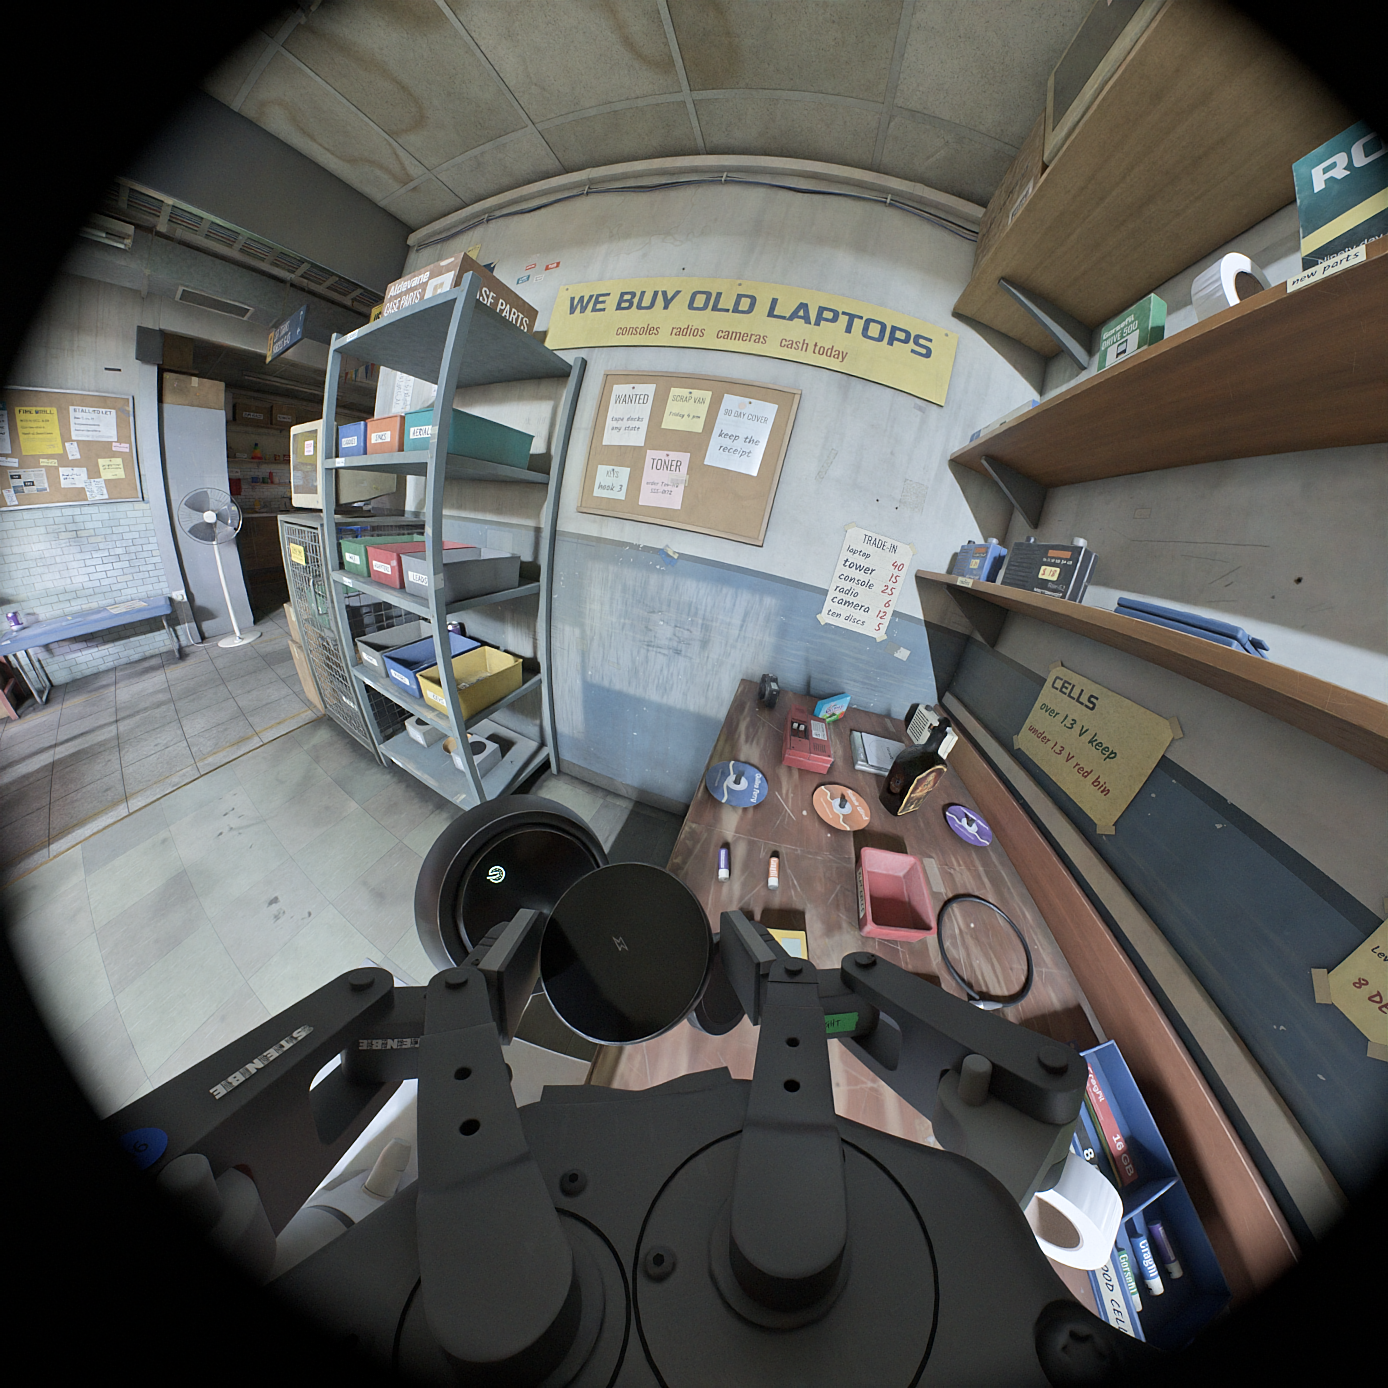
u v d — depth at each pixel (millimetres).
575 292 599
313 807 538
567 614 1008
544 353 568
